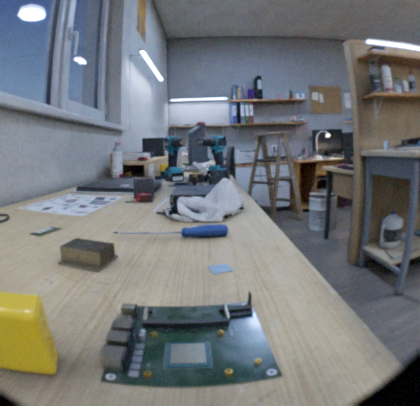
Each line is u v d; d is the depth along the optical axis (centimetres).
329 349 15.0
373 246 172.4
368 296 131.4
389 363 10.6
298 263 33.8
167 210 70.1
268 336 18.7
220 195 71.0
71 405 10.0
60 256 37.7
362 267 175.1
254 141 456.1
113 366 14.5
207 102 464.3
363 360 12.2
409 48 190.7
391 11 314.8
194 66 469.1
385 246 162.4
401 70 190.7
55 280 29.3
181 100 467.0
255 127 457.3
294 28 423.3
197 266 36.1
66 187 113.4
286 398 10.8
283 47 462.0
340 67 453.7
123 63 209.4
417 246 147.1
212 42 469.7
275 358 15.5
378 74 178.4
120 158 147.3
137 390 12.6
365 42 193.8
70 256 35.1
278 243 43.0
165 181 140.2
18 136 80.9
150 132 312.1
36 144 91.9
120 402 11.2
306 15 371.6
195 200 70.6
